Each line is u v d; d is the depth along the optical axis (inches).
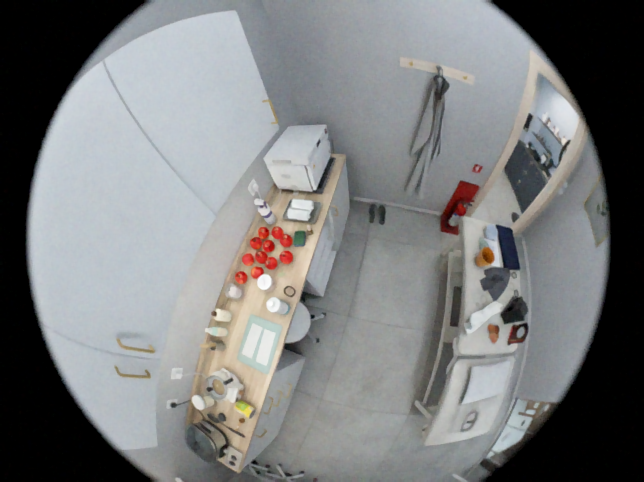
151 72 5.85
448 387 27.46
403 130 48.66
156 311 12.77
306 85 44.01
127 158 7.95
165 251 13.94
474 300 36.22
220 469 21.23
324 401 49.65
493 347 27.74
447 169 53.88
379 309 63.74
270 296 38.37
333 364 56.77
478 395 20.66
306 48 31.94
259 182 46.03
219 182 19.53
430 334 54.44
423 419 36.84
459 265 53.80
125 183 8.48
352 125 53.85
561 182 19.74
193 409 24.60
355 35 25.44
